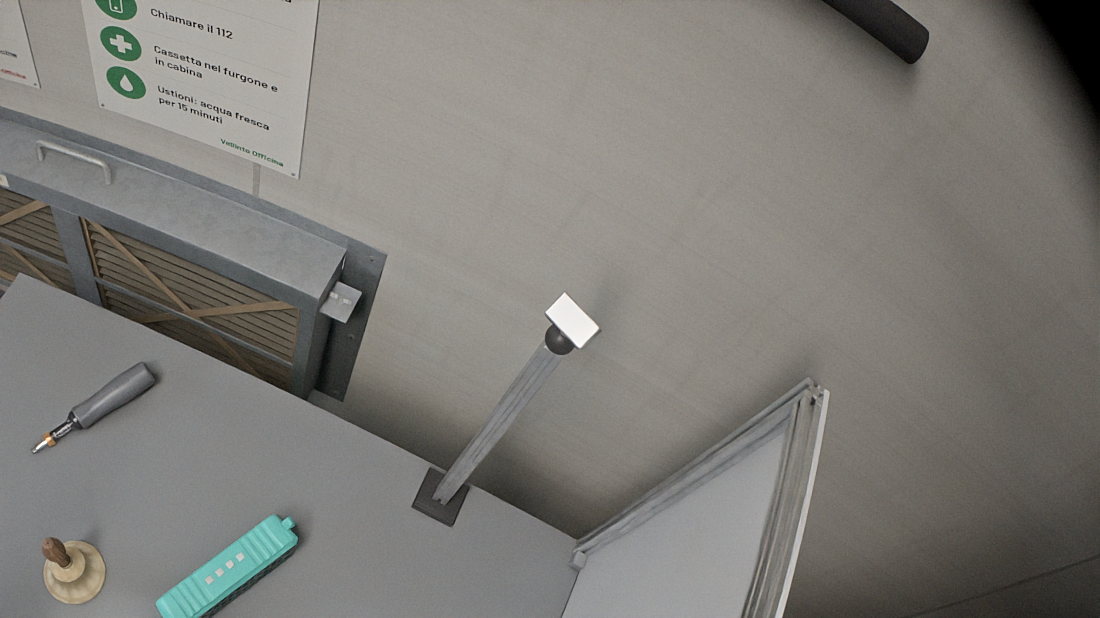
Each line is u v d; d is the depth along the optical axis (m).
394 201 0.962
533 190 0.825
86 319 1.167
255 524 1.106
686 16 0.522
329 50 0.770
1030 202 0.430
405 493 1.123
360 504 1.117
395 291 1.145
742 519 0.659
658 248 0.800
